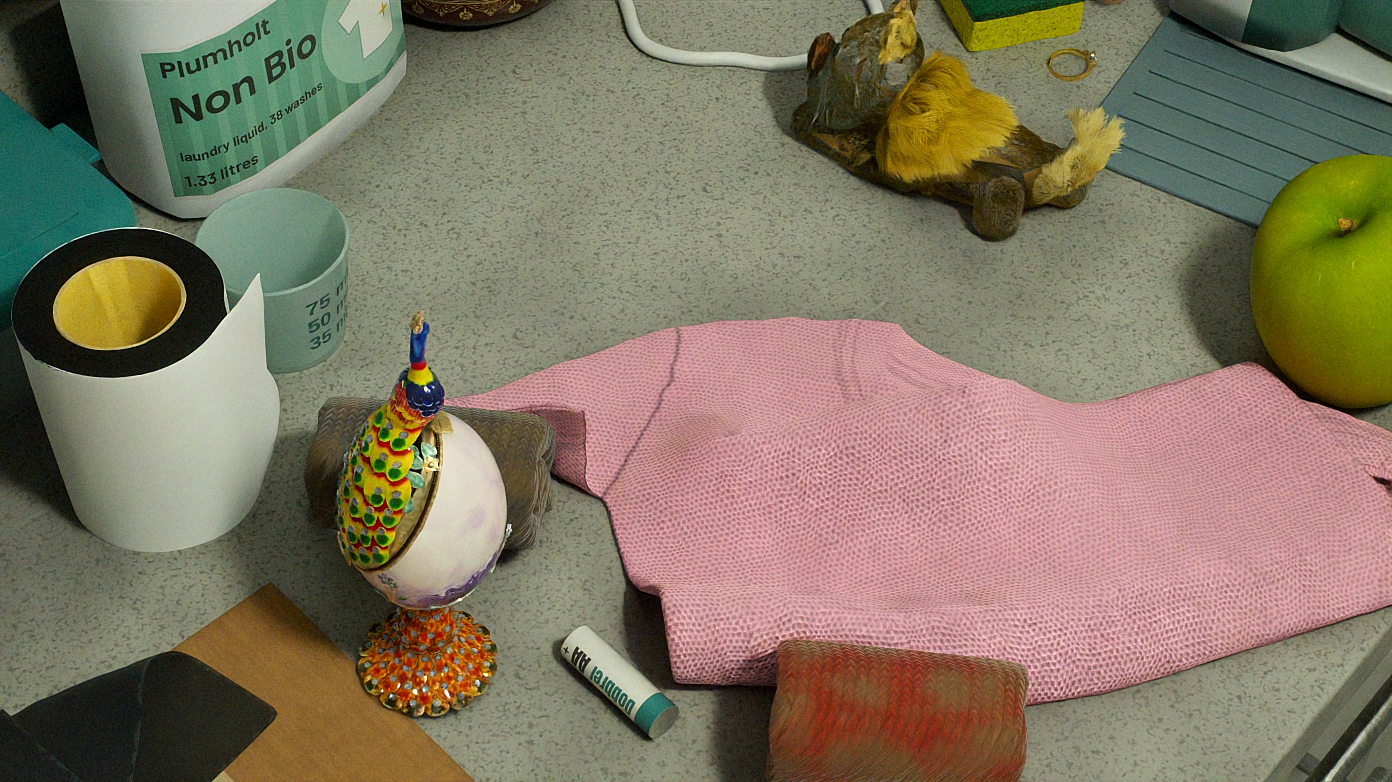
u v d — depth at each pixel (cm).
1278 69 102.4
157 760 76.9
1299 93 101.1
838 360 89.8
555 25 104.6
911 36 93.4
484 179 97.5
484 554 73.1
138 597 82.2
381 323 91.6
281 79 92.7
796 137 99.5
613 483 85.7
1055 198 95.6
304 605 82.0
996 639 78.1
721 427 85.7
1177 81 101.7
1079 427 85.4
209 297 78.5
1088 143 92.5
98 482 80.7
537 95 101.3
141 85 89.1
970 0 102.4
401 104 100.8
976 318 92.1
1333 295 82.6
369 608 81.9
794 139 99.4
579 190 97.1
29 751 76.4
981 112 94.9
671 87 101.7
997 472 81.9
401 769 76.9
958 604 78.8
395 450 69.9
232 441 81.5
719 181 97.5
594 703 79.2
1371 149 98.6
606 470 86.1
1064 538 80.9
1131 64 102.6
